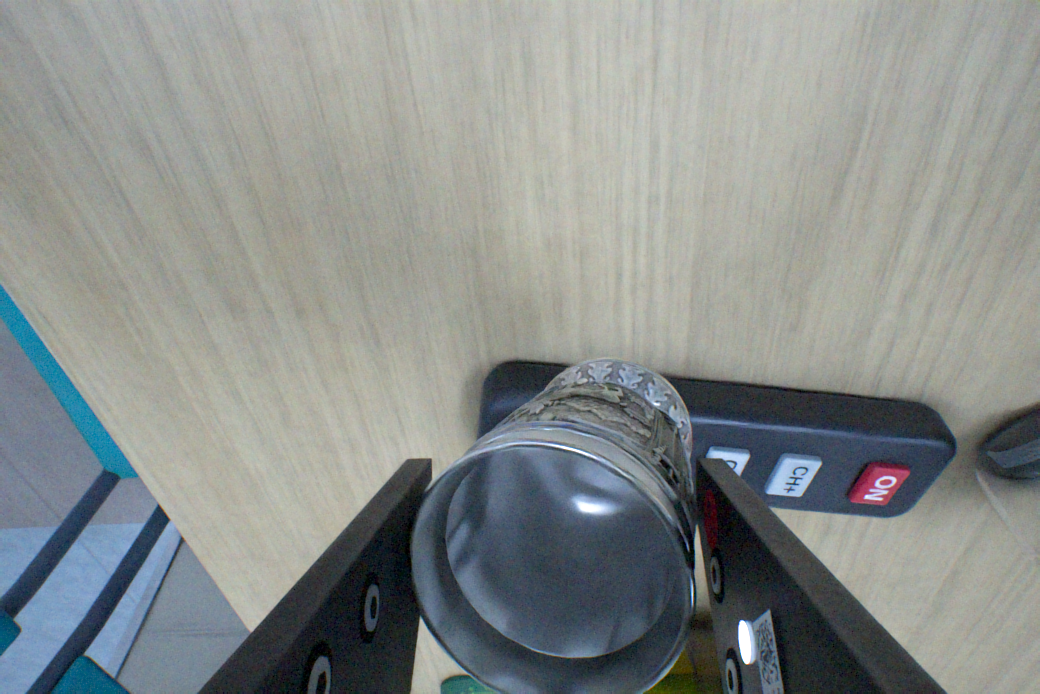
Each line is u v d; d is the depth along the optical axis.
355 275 0.219
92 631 0.681
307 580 0.071
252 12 0.168
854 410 0.236
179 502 0.304
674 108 0.180
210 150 0.193
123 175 0.199
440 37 0.170
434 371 0.246
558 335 0.232
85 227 0.211
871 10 0.163
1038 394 0.242
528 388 0.227
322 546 0.322
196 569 1.402
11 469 1.474
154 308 0.231
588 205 0.200
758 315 0.223
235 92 0.181
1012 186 0.191
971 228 0.200
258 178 0.198
